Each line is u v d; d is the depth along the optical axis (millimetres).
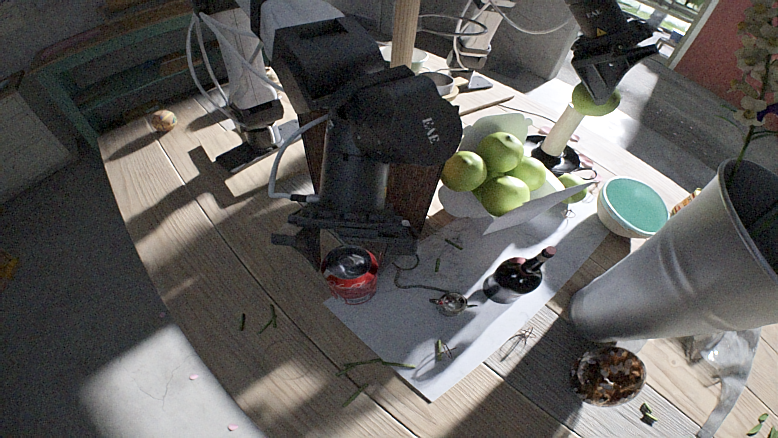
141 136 642
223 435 892
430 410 345
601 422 326
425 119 196
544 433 322
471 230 526
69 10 1170
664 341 404
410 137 194
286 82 231
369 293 396
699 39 3124
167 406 930
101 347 1034
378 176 265
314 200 284
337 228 252
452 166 413
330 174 261
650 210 533
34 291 1129
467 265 483
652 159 2106
